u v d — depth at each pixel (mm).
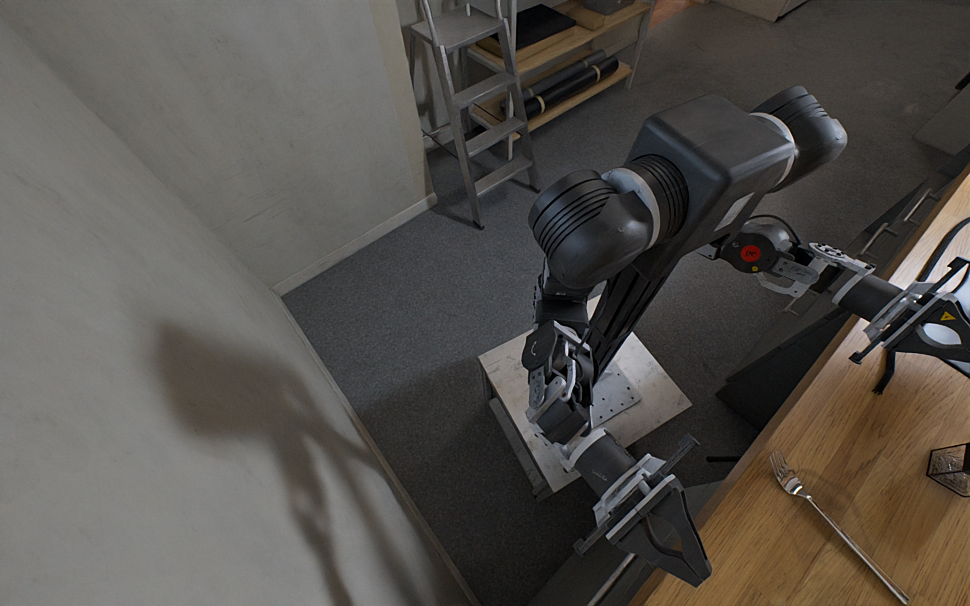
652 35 3018
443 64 1444
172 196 1157
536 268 1822
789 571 461
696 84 2631
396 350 1611
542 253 1870
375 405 1487
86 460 267
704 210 375
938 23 3009
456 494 1314
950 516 487
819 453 530
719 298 1709
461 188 2132
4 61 642
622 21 2101
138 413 350
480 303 1725
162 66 1006
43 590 193
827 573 459
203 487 363
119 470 287
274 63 1167
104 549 236
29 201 423
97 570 224
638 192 376
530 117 2172
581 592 767
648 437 1399
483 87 1617
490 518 1273
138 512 277
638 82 2662
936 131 2176
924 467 518
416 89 1988
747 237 582
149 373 409
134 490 287
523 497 1304
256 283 1504
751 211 441
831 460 525
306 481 604
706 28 3058
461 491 1319
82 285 407
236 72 1119
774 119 420
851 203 1999
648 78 2687
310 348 1566
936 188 1407
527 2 2090
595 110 2497
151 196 927
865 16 3101
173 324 548
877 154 2199
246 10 1044
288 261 1685
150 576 252
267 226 1508
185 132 1133
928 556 465
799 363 1098
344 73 1322
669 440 1391
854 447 534
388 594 597
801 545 474
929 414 555
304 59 1214
